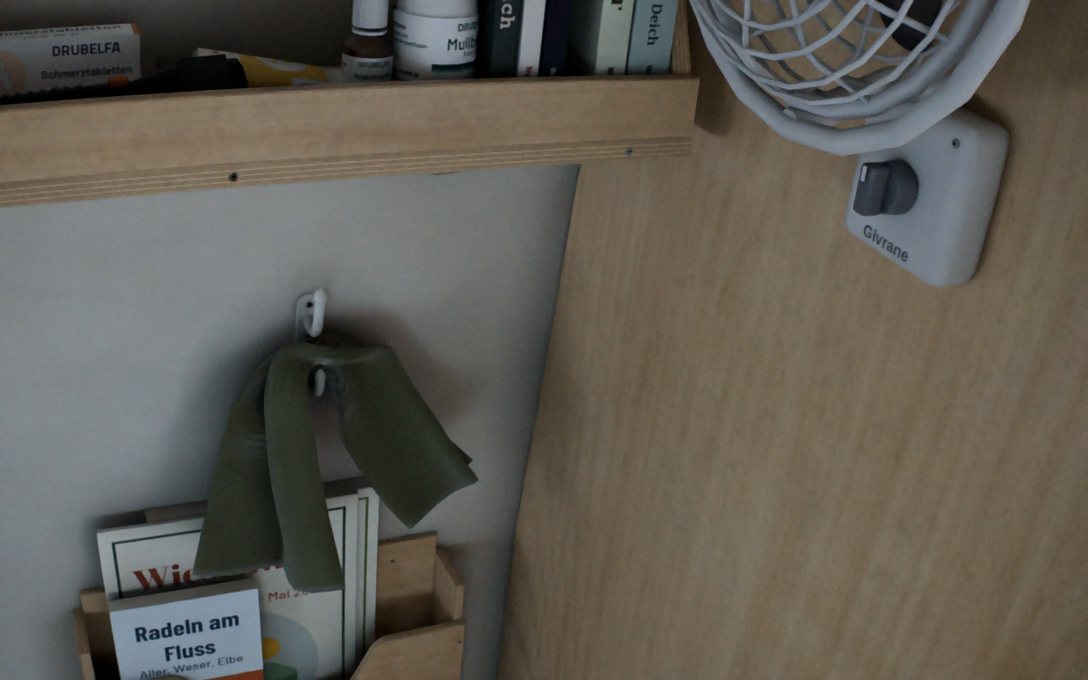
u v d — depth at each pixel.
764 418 0.621
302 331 0.778
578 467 0.852
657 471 0.740
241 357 0.772
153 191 0.496
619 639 0.814
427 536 0.939
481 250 0.808
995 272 0.450
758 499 0.633
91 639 0.841
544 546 0.927
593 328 0.806
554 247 0.834
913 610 0.513
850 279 0.541
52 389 0.721
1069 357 0.415
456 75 0.552
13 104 0.457
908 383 0.508
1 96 0.480
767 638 0.633
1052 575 0.429
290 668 0.914
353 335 0.802
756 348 0.622
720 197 0.640
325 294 0.730
